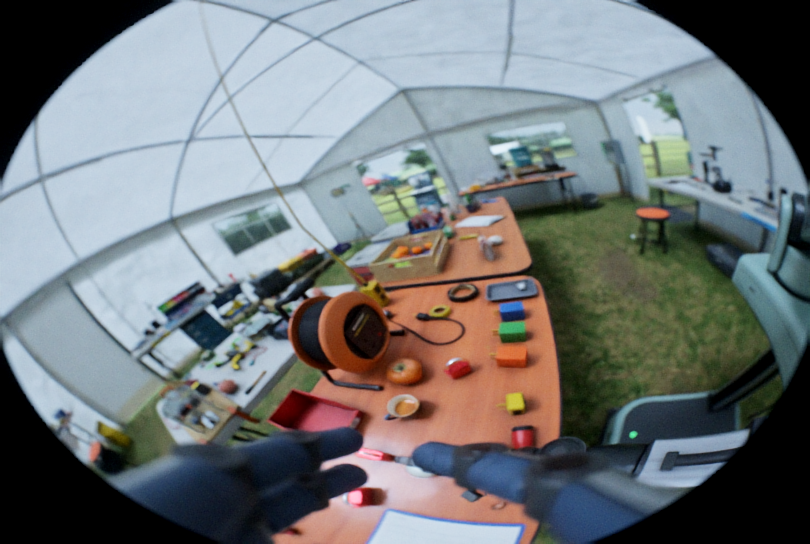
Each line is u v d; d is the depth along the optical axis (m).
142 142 0.971
